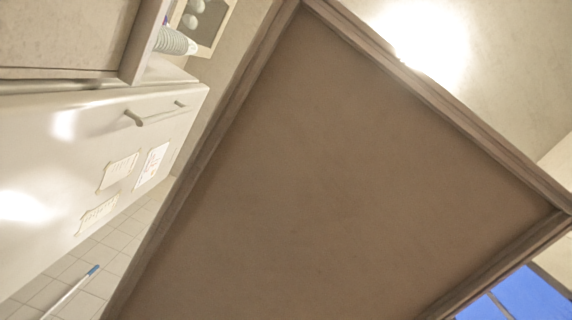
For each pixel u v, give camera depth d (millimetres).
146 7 525
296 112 461
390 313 648
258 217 549
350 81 439
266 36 393
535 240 518
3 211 431
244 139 484
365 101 451
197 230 567
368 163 495
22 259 556
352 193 521
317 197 527
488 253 568
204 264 603
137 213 1900
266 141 484
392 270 594
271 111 462
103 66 522
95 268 1330
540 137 2286
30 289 1184
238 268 605
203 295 642
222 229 564
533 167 453
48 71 415
